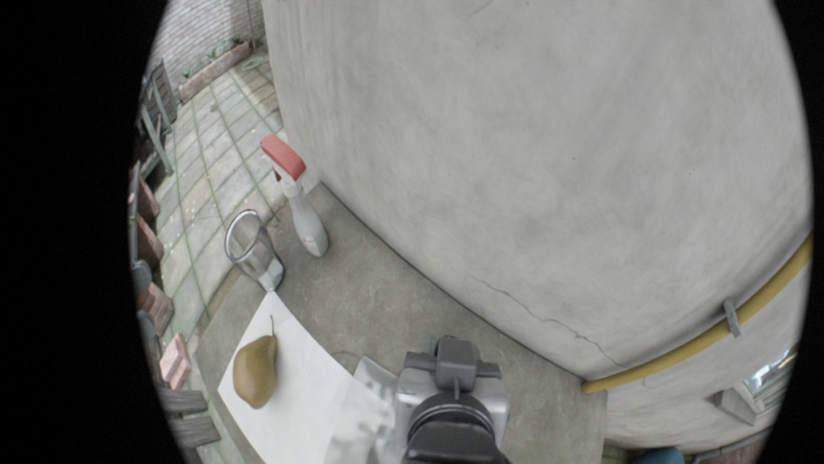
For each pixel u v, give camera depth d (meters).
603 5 0.090
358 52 0.188
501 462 0.091
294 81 0.268
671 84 0.089
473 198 0.234
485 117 0.176
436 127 0.204
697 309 0.155
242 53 1.655
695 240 0.126
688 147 0.100
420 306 0.361
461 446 0.094
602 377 0.346
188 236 0.561
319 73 0.231
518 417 0.303
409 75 0.182
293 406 0.188
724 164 0.083
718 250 0.112
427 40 0.156
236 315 0.197
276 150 0.189
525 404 0.319
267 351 0.185
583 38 0.109
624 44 0.096
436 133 0.208
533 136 0.166
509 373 0.345
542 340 0.348
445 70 0.166
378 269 0.367
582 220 0.185
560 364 0.379
